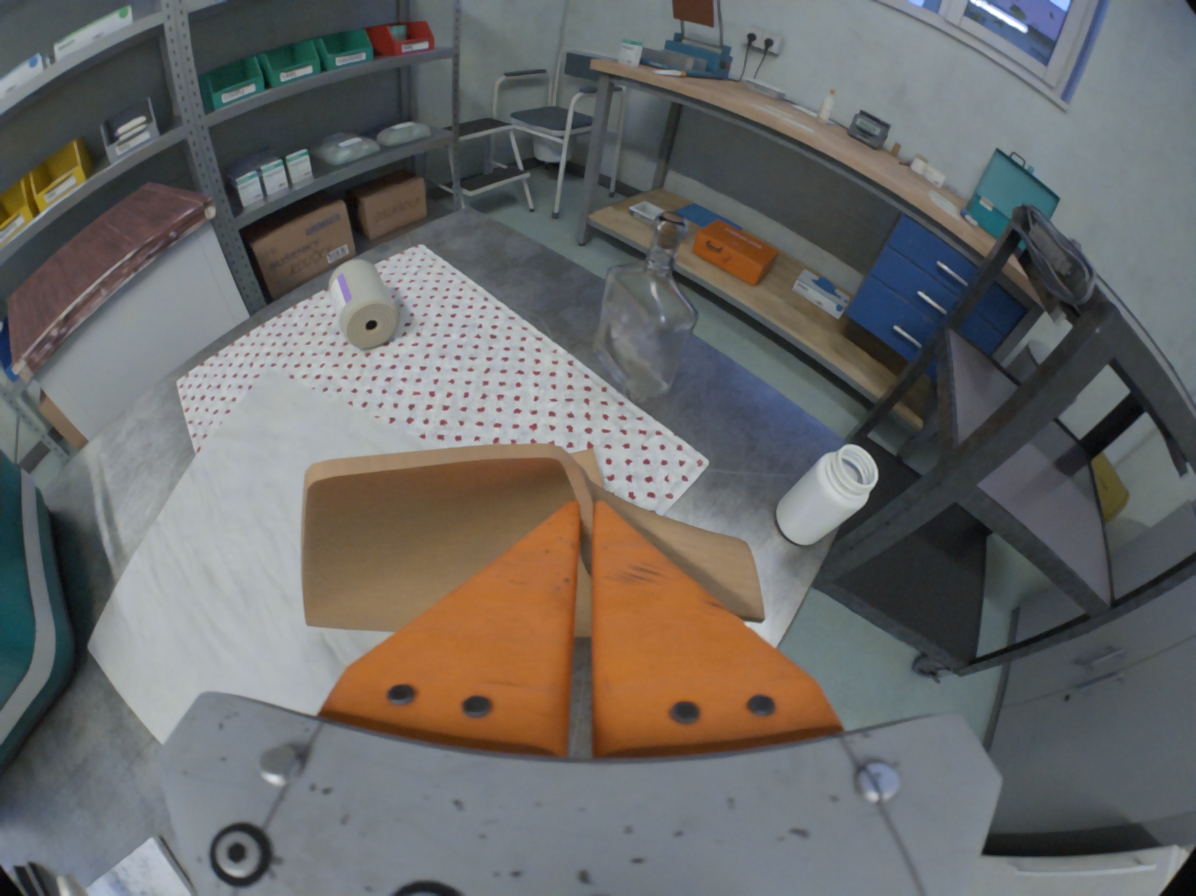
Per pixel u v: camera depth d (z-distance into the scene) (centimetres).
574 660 25.6
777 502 34.5
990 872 32.5
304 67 86.9
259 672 20.7
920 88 105.6
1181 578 25.9
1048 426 73.3
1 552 10.7
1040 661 79.4
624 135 212.4
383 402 34.5
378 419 33.1
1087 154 67.9
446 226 52.5
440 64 153.8
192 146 73.5
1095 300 30.2
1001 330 95.2
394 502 11.5
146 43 51.0
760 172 179.8
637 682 6.4
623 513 19.3
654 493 33.1
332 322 39.2
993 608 112.1
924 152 122.1
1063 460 66.8
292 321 38.8
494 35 160.3
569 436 35.0
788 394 158.2
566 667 7.1
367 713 5.1
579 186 240.5
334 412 33.0
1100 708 44.3
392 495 10.9
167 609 20.9
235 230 103.8
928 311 111.5
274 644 21.8
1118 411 60.2
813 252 187.7
